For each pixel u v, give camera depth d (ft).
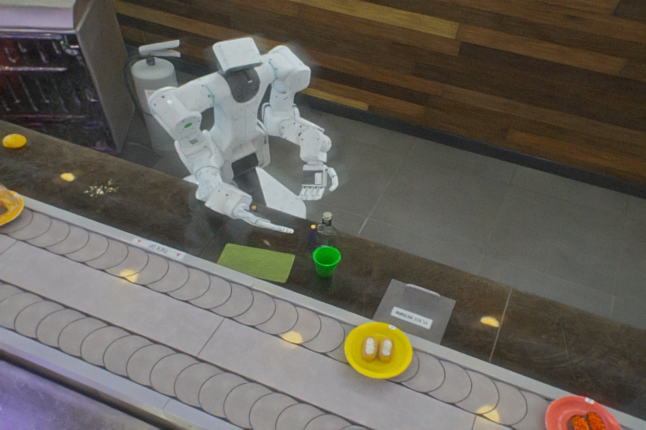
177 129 5.762
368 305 5.831
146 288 4.638
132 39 12.569
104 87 9.589
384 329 4.391
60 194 6.748
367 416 3.971
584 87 9.294
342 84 11.183
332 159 10.835
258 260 6.164
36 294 4.595
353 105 11.491
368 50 10.374
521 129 10.356
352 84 11.085
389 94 10.916
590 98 9.398
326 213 5.748
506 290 6.051
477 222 9.834
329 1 9.925
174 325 4.408
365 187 10.327
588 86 9.271
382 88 10.873
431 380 4.195
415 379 4.195
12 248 4.869
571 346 5.611
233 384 4.104
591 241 9.641
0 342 4.292
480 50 9.509
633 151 9.827
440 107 10.679
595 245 9.581
